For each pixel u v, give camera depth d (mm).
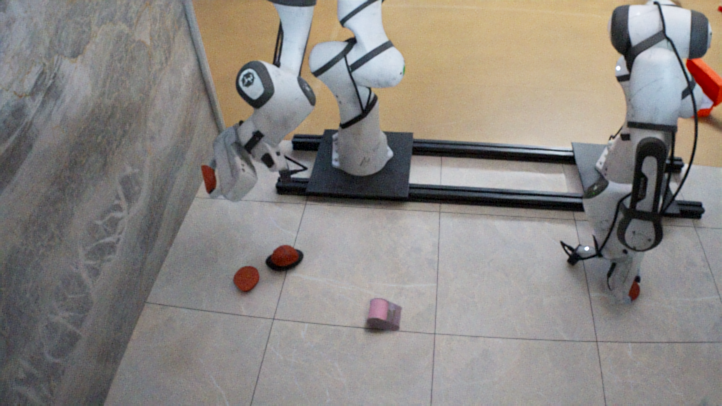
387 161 1494
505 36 3787
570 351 1074
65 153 892
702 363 1008
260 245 1351
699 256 1226
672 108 848
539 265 1251
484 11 4129
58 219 883
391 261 1290
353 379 1067
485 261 1272
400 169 1466
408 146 1538
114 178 1071
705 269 1194
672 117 858
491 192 1395
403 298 1209
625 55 905
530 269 1244
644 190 905
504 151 1512
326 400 1035
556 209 1375
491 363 1072
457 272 1253
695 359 1018
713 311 1102
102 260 1038
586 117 3003
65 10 834
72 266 931
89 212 984
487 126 2973
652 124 868
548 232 1326
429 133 2950
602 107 3075
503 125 2974
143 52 1141
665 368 1014
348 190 1416
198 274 1291
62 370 889
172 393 1053
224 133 1128
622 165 1325
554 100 3143
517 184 1463
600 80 3305
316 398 1039
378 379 1064
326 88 3356
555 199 1356
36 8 752
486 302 1185
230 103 3306
